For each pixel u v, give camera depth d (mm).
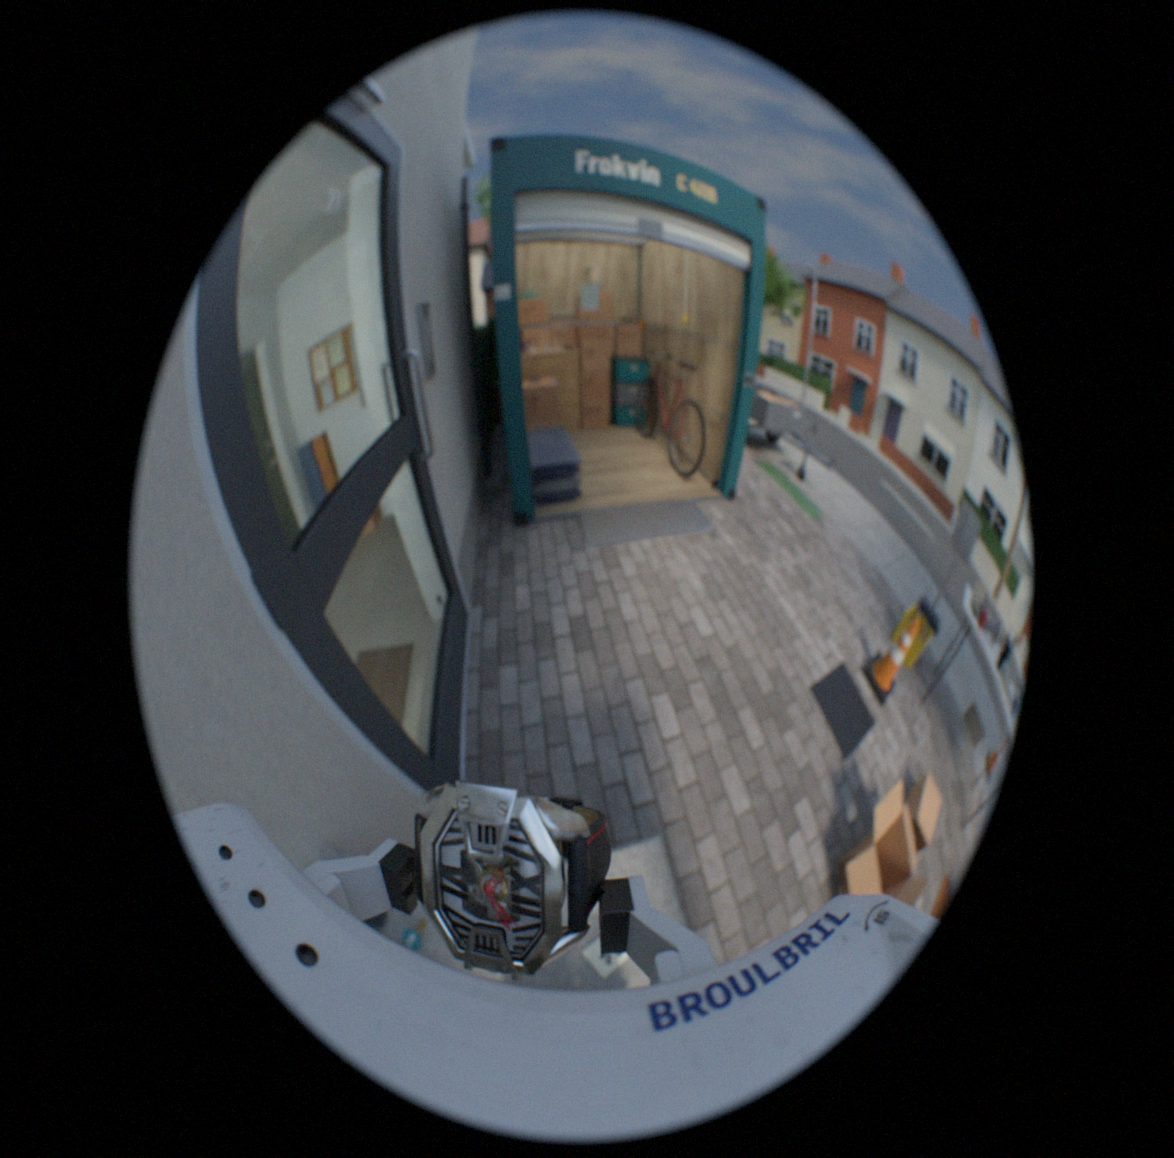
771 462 3380
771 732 1125
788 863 700
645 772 1088
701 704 1276
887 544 2190
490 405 3853
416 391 980
